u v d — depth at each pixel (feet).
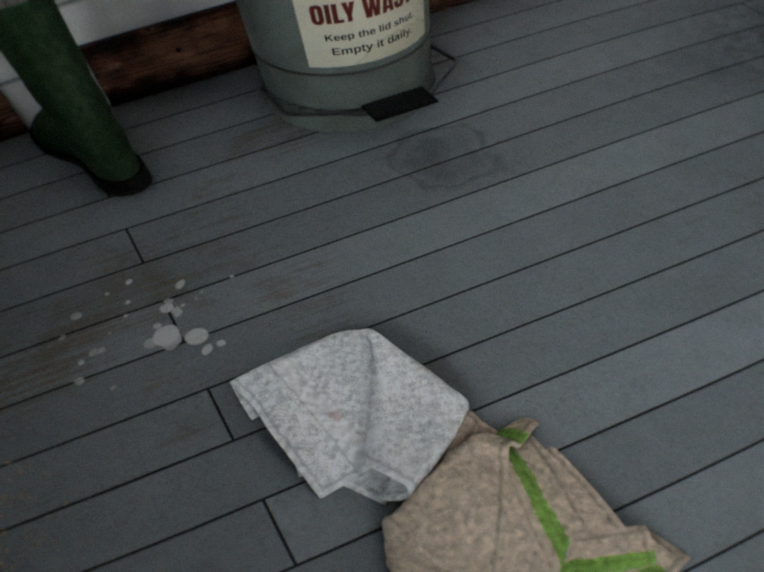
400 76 3.539
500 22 4.307
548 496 2.307
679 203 3.211
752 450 2.429
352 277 3.086
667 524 2.293
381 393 2.534
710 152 3.412
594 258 3.043
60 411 2.763
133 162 3.428
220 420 2.678
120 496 2.513
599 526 2.253
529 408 2.604
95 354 2.928
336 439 2.508
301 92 3.560
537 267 3.036
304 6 3.066
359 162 3.576
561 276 2.993
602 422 2.545
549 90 3.828
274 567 2.309
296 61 3.374
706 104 3.651
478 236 3.182
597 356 2.725
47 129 3.687
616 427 2.528
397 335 2.864
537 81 3.889
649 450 2.463
